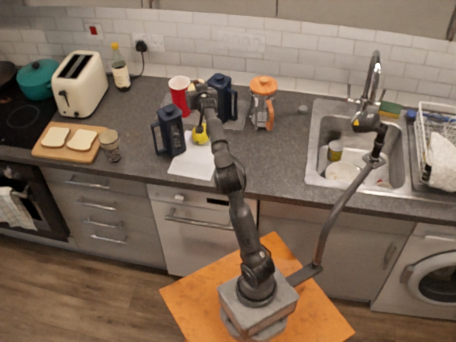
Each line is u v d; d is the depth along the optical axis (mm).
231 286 1434
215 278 1649
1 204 2000
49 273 2470
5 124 1948
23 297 2367
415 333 2174
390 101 1969
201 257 2142
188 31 1926
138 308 2328
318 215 1745
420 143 1705
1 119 1973
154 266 2484
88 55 1958
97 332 2237
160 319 2285
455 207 1584
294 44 1866
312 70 1942
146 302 2351
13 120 1964
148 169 1751
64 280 2441
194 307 1573
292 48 1882
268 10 1426
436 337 2149
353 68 1888
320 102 1983
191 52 2005
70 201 2055
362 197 1632
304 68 1944
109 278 2449
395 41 1747
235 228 1218
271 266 1293
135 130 1899
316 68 1930
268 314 1368
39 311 2312
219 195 1753
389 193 1634
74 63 1979
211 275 1657
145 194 1882
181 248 2119
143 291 2394
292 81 2008
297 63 1933
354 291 2123
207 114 1339
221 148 1218
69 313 2307
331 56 1869
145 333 2234
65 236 2234
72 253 2559
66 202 2072
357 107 1924
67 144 1807
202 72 2076
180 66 2076
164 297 1601
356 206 1606
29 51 2185
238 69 2022
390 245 1795
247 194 1675
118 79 2010
